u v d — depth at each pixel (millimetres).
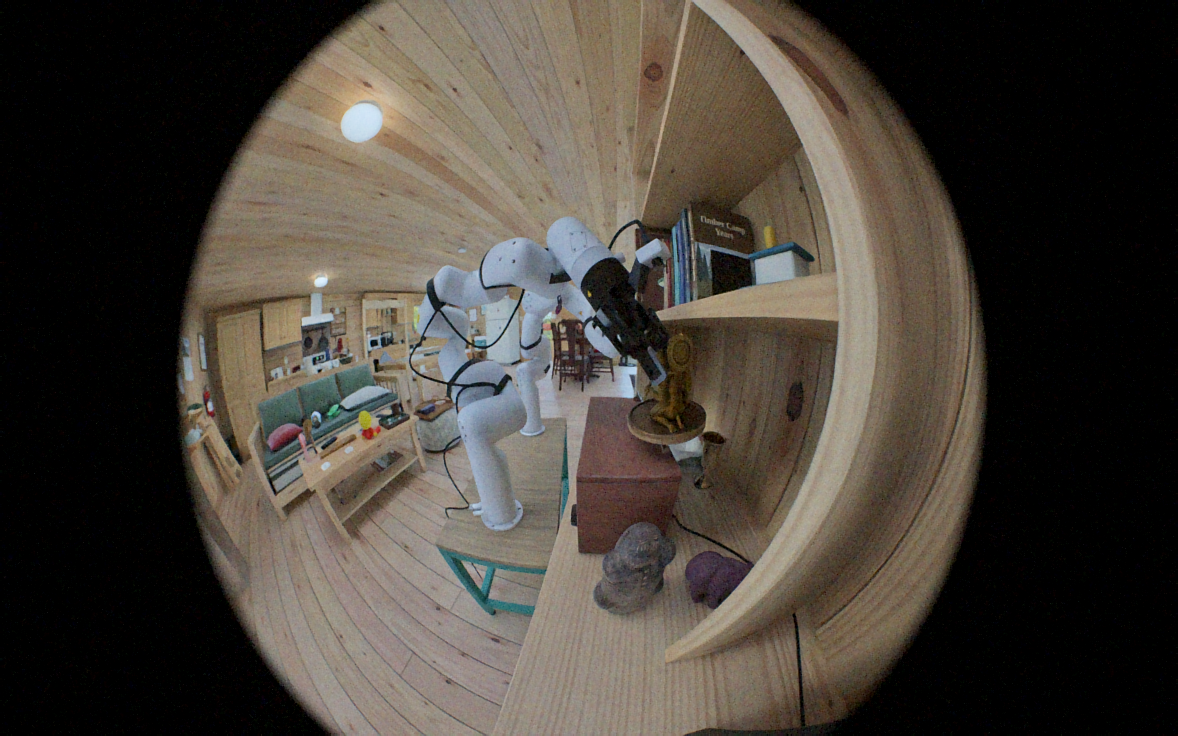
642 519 257
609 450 299
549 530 470
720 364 554
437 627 339
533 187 1397
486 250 2796
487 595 494
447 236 1969
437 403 1751
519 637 415
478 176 1069
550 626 166
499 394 485
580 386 3634
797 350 227
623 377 4227
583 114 610
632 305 256
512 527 464
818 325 61
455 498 1107
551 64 245
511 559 374
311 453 462
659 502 247
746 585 64
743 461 392
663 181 329
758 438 343
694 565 193
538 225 2216
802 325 81
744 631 66
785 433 255
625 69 200
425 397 3021
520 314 5843
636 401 493
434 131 453
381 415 1140
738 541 250
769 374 317
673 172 288
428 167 735
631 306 254
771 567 52
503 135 706
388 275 2438
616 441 323
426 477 1233
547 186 1406
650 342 295
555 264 328
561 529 341
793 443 228
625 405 470
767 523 249
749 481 351
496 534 437
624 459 276
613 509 255
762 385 342
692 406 294
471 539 405
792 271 122
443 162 760
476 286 389
